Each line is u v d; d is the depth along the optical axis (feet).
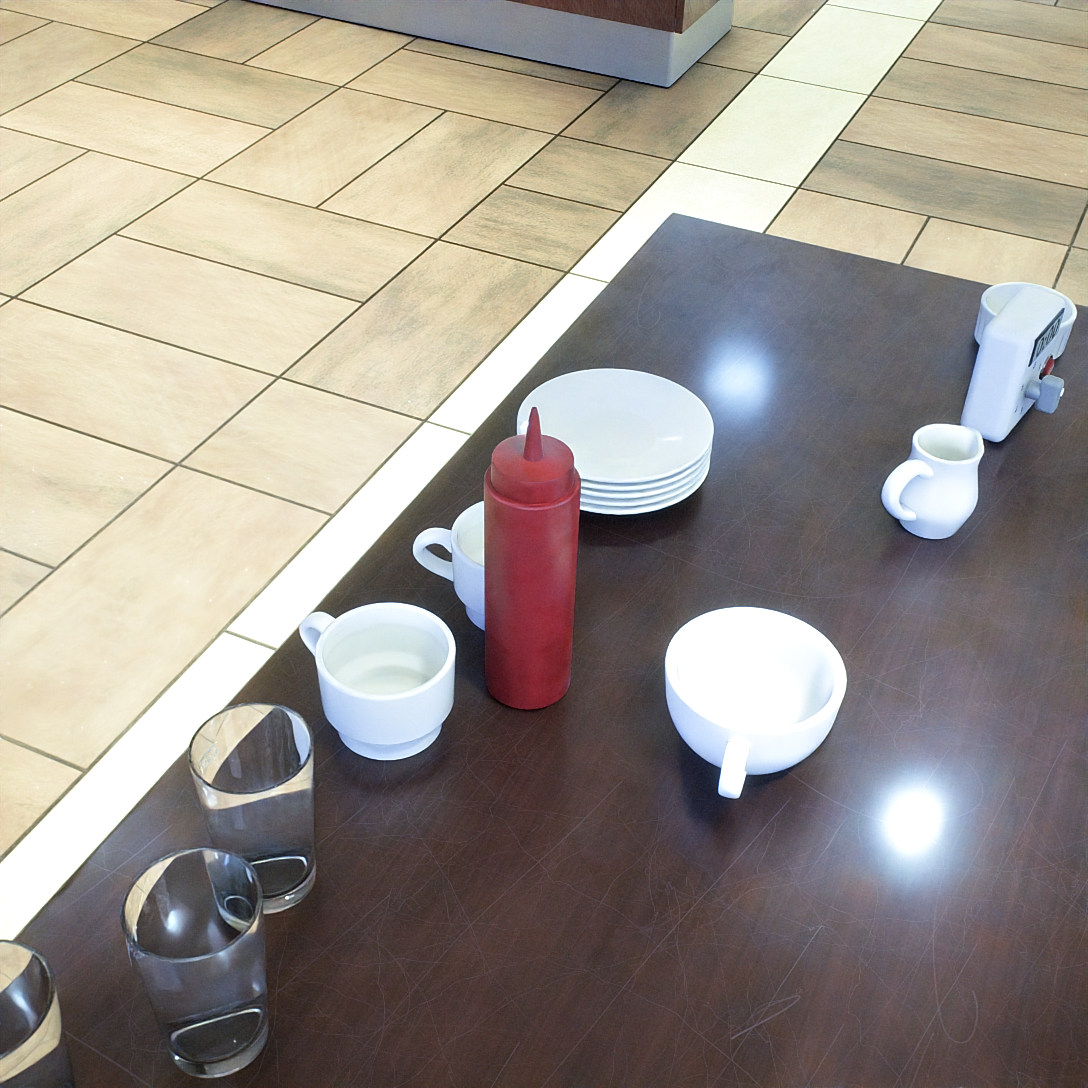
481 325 9.151
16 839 5.897
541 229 10.191
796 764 2.817
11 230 9.941
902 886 2.597
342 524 7.544
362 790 2.735
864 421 3.751
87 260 9.651
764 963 2.463
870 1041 2.355
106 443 8.045
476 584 2.974
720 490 3.503
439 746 2.827
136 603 7.023
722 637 2.870
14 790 6.096
